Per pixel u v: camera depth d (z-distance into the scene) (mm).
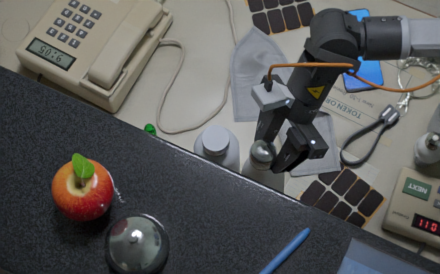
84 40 1606
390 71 1623
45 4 1684
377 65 1618
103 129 1260
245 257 1196
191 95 1618
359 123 1592
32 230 1215
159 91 1622
